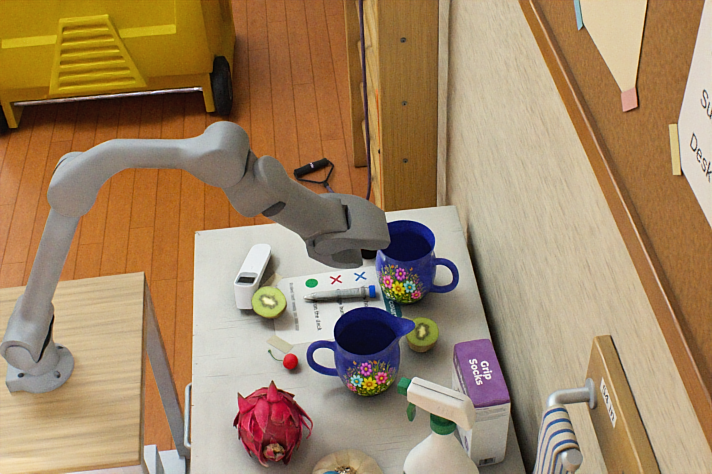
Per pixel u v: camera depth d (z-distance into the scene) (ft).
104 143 4.392
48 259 4.810
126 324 5.741
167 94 11.465
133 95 10.927
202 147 4.308
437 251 5.711
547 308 4.133
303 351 5.215
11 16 9.985
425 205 6.827
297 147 10.604
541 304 4.239
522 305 4.644
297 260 5.717
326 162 10.302
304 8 12.722
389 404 4.933
